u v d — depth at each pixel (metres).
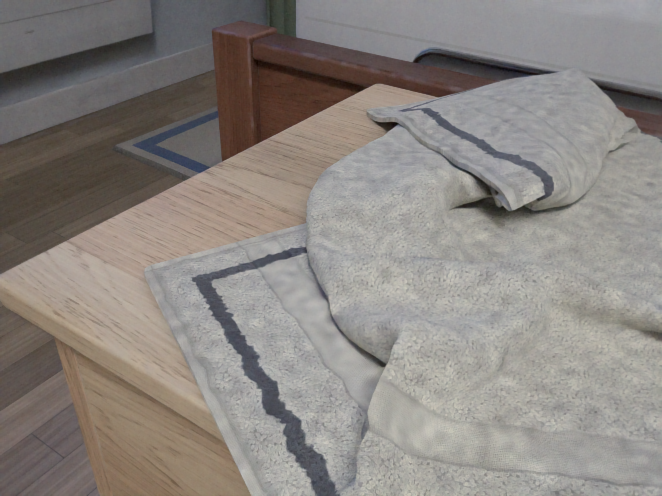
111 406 0.395
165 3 1.910
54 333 0.343
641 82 0.638
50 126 1.711
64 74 1.707
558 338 0.311
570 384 0.291
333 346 0.311
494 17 0.692
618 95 0.656
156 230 0.405
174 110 1.841
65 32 1.569
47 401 0.901
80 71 1.745
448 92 0.673
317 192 0.396
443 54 0.726
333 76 0.748
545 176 0.380
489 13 0.693
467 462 0.253
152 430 0.376
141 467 0.412
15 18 1.454
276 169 0.482
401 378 0.256
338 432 0.266
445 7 0.718
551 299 0.305
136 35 1.753
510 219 0.414
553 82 0.529
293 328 0.322
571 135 0.447
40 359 0.972
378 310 0.309
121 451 0.420
